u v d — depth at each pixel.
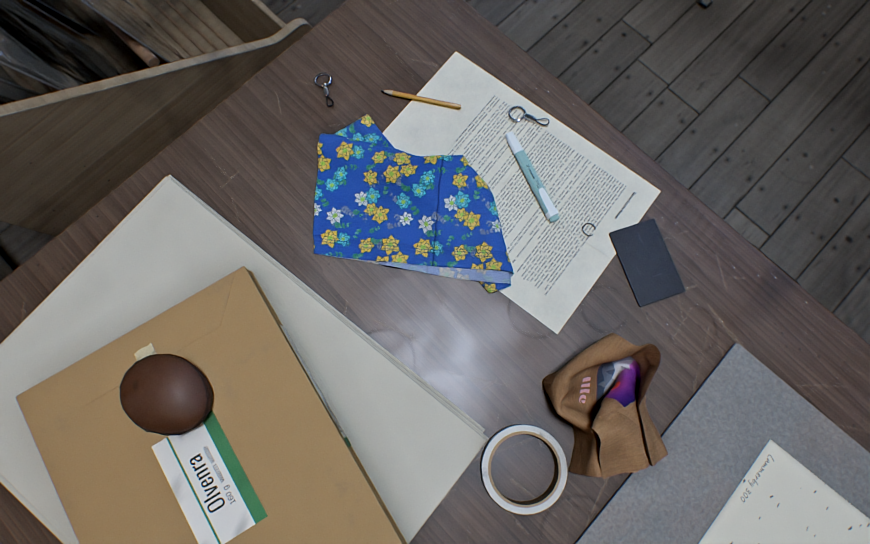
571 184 0.668
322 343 0.612
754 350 0.622
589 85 1.713
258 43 0.876
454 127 0.685
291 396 0.573
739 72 1.729
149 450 0.559
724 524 0.571
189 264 0.633
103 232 0.649
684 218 0.659
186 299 0.596
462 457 0.585
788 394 0.604
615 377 0.610
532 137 0.682
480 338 0.623
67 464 0.555
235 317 0.592
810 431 0.595
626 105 1.697
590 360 0.551
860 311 1.547
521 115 0.690
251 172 0.669
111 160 0.812
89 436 0.562
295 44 0.713
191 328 0.589
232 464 0.556
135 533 0.540
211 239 0.640
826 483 0.582
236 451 0.559
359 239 0.647
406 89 0.698
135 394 0.544
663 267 0.641
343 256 0.642
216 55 0.824
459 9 0.727
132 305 0.621
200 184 0.665
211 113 0.688
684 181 1.639
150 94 0.775
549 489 0.578
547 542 0.572
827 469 0.586
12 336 0.611
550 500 0.564
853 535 0.570
